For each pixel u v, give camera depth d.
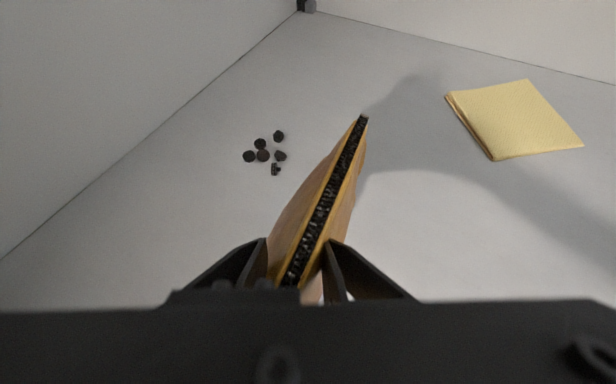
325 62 0.562
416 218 0.355
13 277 0.322
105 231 0.354
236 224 0.355
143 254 0.335
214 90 0.517
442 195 0.374
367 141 0.434
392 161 0.410
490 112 0.449
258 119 0.469
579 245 0.330
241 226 0.354
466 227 0.346
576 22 0.458
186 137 0.448
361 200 0.372
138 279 0.318
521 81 0.480
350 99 0.494
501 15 0.503
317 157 0.417
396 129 0.448
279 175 0.399
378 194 0.377
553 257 0.322
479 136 0.419
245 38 0.564
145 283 0.315
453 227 0.347
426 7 0.557
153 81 0.416
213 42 0.490
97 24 0.316
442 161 0.408
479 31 0.543
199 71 0.491
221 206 0.371
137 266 0.326
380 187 0.384
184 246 0.340
